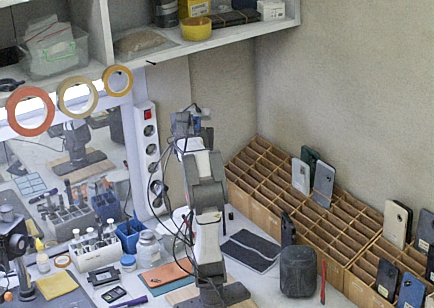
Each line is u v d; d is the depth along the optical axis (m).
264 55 2.196
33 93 1.617
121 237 2.108
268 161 2.253
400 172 1.807
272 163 2.240
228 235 2.174
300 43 2.014
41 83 1.672
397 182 1.829
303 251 1.865
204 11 1.994
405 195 1.816
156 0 1.911
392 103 1.754
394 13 1.647
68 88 1.715
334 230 1.966
